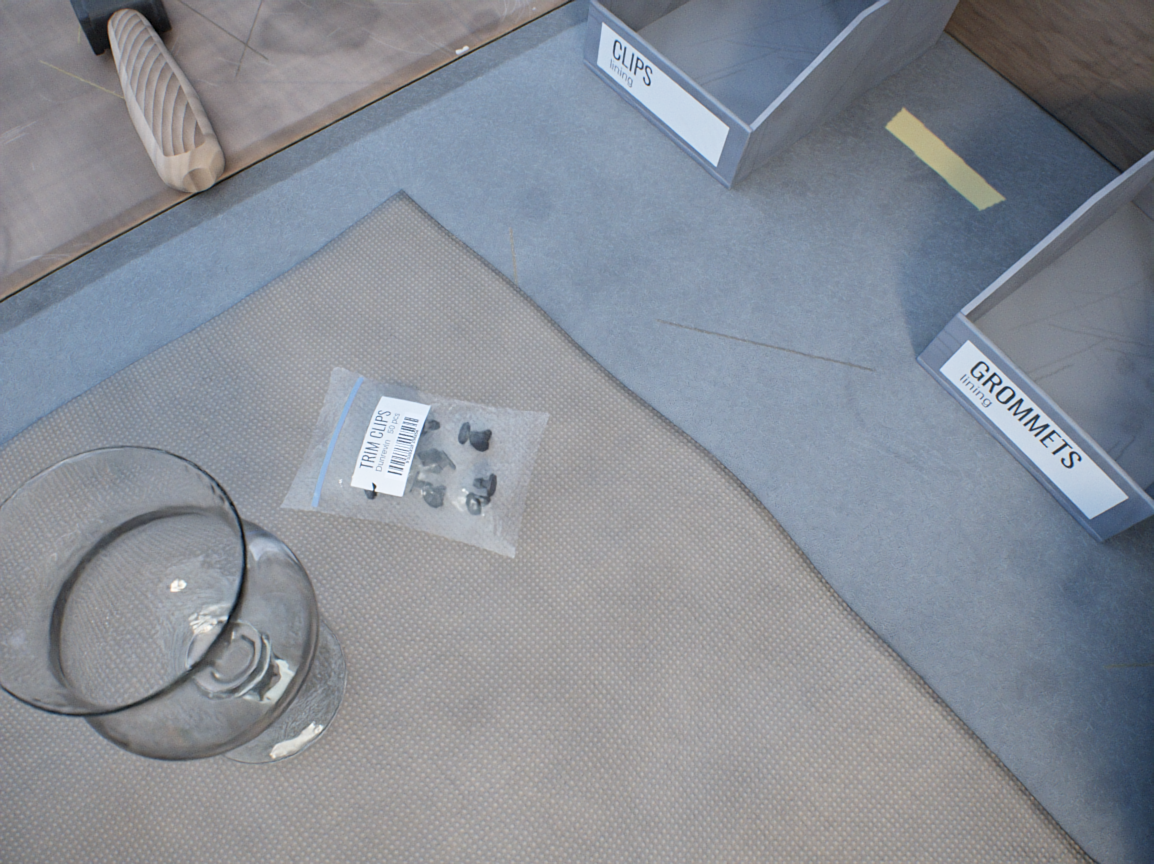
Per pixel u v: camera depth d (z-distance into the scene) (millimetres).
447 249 422
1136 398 408
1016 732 342
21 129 440
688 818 319
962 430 399
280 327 397
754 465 385
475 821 316
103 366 385
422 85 468
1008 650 356
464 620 346
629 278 423
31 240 411
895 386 407
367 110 458
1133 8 421
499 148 453
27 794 307
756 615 355
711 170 451
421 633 343
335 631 340
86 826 304
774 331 415
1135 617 365
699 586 358
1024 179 467
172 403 376
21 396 377
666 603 355
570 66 481
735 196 449
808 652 348
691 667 344
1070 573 372
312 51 474
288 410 380
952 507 382
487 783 321
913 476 387
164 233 417
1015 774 335
